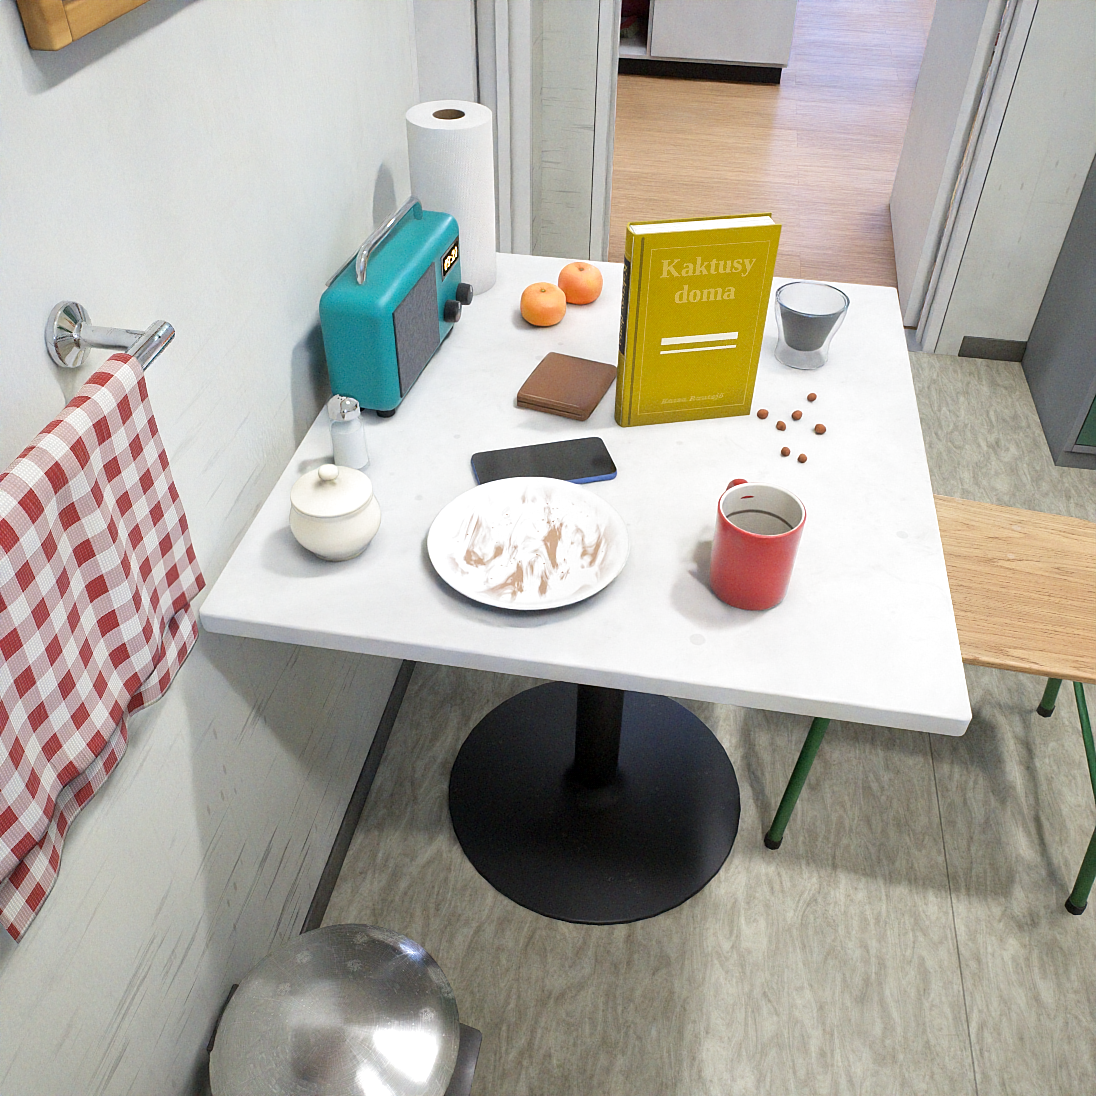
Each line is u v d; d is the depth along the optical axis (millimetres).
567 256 2767
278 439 1149
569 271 1391
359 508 970
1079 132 2350
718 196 3550
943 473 2360
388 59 1358
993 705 1839
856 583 994
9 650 589
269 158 1038
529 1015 1413
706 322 1117
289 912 1383
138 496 714
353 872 1575
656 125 4076
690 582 992
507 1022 1406
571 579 982
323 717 1424
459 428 1184
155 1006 1017
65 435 627
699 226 1058
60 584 631
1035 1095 1341
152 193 831
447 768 1724
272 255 1073
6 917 661
